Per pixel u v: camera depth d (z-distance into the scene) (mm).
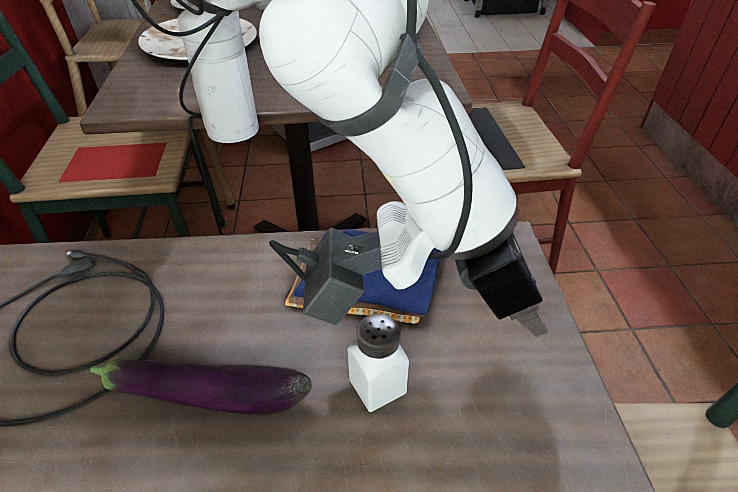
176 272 652
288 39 260
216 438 487
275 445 482
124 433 492
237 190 2045
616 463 469
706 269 1705
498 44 3153
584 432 490
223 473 463
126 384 493
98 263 665
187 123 961
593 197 1999
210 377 488
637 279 1672
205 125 886
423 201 345
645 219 1898
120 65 1123
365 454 475
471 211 345
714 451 774
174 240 697
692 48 2036
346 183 2078
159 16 1352
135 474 463
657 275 1685
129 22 1838
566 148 2265
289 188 2054
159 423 499
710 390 1371
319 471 463
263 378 482
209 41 765
